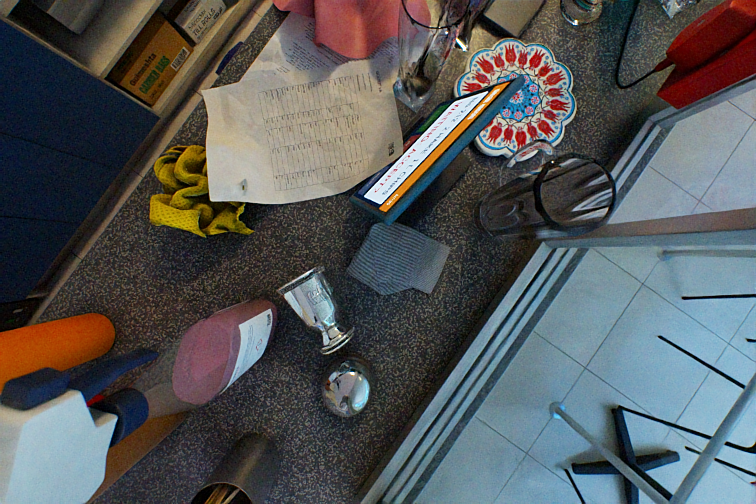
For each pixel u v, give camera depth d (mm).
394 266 351
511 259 359
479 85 354
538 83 354
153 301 358
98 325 338
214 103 364
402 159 296
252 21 1342
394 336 356
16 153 885
